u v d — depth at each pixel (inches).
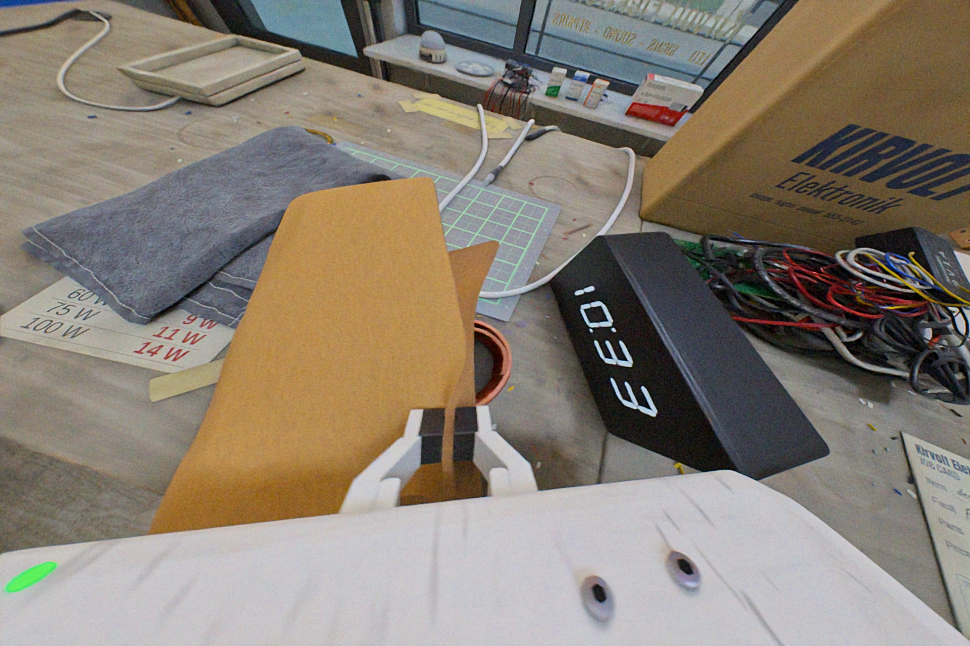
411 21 52.15
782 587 2.20
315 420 4.57
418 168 11.51
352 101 14.06
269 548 2.25
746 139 7.78
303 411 4.58
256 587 2.02
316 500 4.36
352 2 49.54
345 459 4.55
